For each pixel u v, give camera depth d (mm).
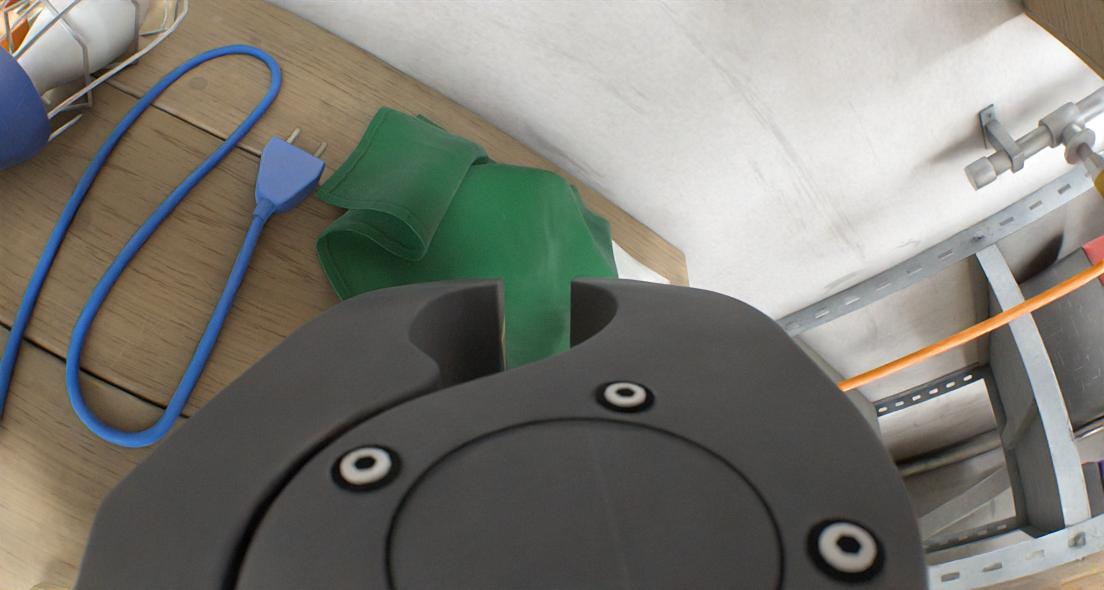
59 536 83
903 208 391
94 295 124
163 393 139
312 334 52
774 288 543
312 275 209
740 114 333
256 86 222
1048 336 298
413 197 234
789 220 434
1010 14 180
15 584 58
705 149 371
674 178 404
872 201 391
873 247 452
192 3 203
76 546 86
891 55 254
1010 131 269
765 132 345
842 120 318
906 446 1430
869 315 583
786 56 280
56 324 111
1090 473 210
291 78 243
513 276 281
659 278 430
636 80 319
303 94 245
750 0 247
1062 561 175
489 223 274
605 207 421
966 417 1117
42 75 96
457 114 337
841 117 316
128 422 123
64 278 118
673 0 258
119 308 135
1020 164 243
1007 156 249
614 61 307
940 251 421
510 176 271
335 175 239
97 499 101
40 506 81
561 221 308
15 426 84
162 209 158
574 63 311
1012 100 242
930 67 250
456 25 286
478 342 89
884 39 244
